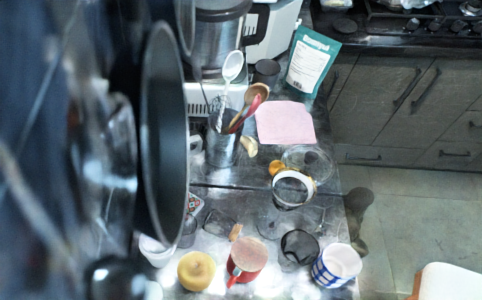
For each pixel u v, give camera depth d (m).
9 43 0.266
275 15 1.123
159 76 0.508
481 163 1.904
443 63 1.411
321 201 1.001
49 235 0.190
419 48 1.330
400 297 1.720
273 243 0.938
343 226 0.960
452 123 1.685
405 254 1.833
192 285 0.821
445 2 1.454
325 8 1.429
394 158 1.940
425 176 2.079
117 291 0.288
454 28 1.343
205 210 0.994
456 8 1.431
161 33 0.422
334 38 1.360
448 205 1.976
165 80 0.517
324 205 0.986
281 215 0.981
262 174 1.053
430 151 1.863
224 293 0.872
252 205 0.999
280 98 1.214
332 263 0.896
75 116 0.419
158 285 0.827
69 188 0.419
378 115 1.682
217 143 0.968
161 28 0.405
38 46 0.313
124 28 0.633
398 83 1.515
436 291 1.097
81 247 0.483
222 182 1.041
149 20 0.902
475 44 1.325
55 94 0.357
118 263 0.292
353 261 0.837
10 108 0.275
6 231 0.283
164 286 0.885
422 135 1.767
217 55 0.966
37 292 0.352
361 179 2.077
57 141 0.372
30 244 0.328
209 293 0.873
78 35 0.170
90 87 0.467
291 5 1.141
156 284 0.827
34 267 0.340
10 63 0.270
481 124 1.667
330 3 1.439
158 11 0.458
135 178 0.327
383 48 1.345
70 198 0.425
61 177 0.391
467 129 1.703
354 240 1.779
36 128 0.321
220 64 0.995
